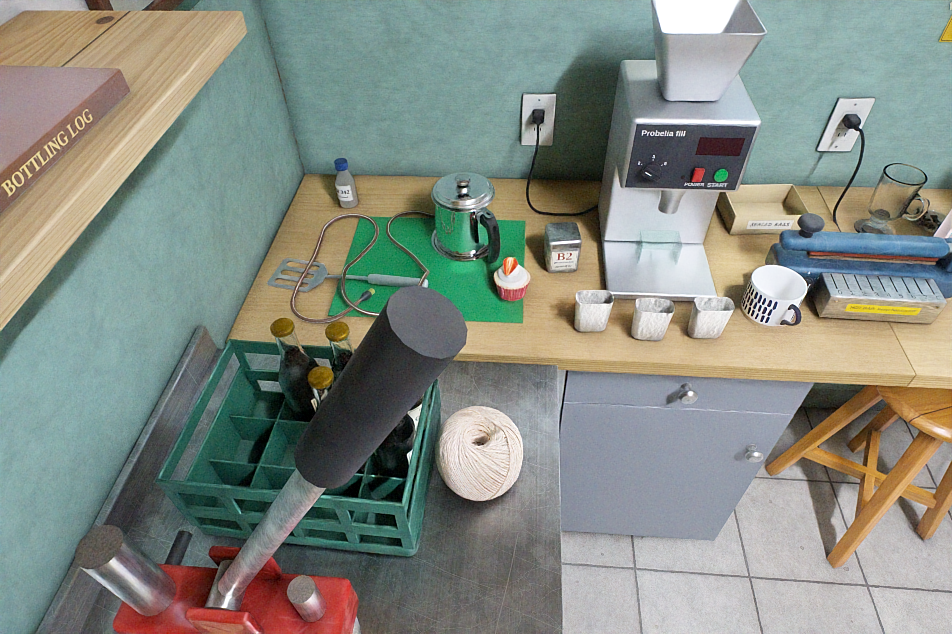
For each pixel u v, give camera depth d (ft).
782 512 5.694
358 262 4.064
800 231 3.568
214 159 3.430
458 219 3.832
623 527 5.209
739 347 3.474
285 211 4.493
